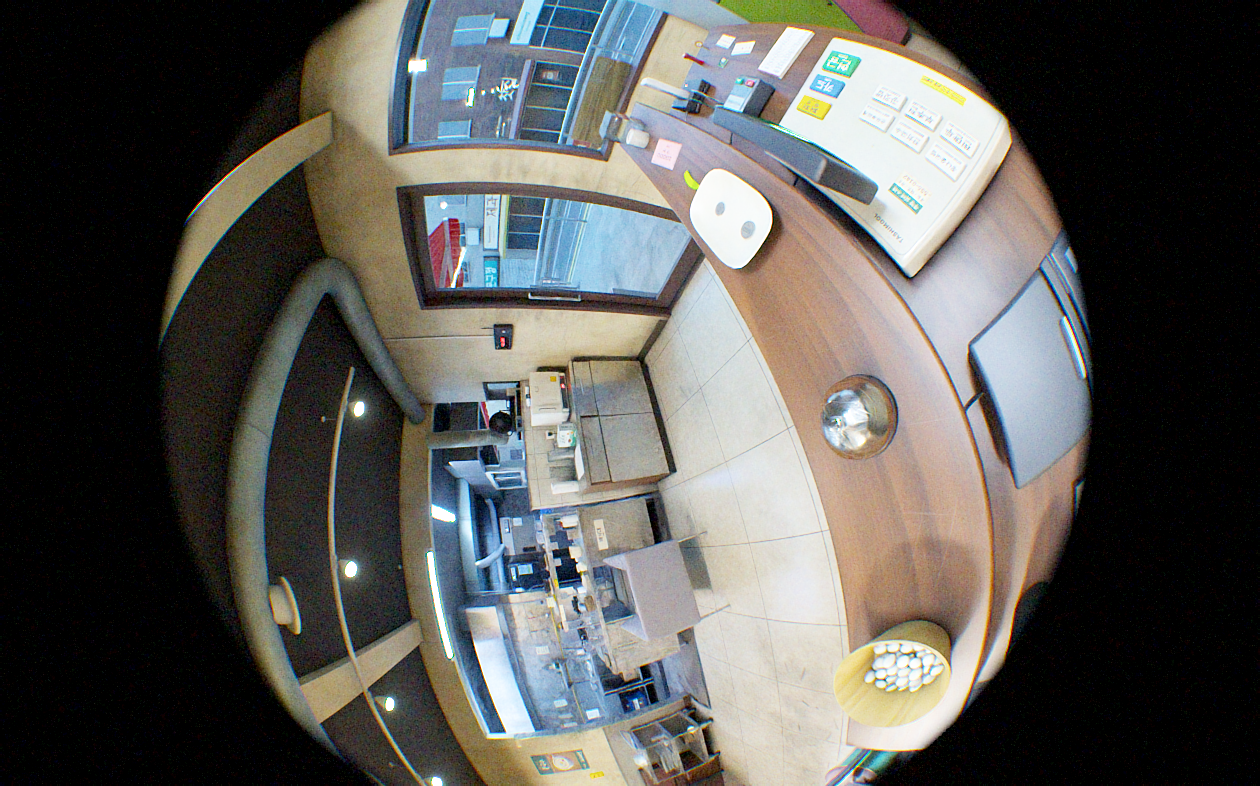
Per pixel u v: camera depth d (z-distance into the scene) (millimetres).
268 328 538
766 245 311
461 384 2717
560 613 1992
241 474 285
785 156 181
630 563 1725
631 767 1143
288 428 772
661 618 1509
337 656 460
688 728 1451
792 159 175
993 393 87
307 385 979
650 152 575
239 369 389
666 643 2050
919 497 144
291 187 441
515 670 2677
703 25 472
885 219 195
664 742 1226
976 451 97
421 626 1642
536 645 3144
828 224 221
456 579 3143
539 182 1230
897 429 175
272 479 569
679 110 621
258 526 296
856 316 212
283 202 433
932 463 137
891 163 156
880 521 178
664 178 528
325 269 840
